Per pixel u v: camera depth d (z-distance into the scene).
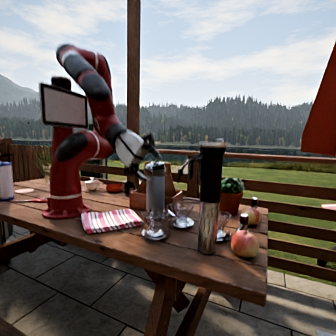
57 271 1.702
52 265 1.778
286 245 1.632
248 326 1.246
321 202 4.099
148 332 0.603
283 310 1.377
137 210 1.041
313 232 1.543
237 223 0.913
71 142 0.854
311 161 1.449
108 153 1.044
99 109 0.715
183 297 0.942
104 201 1.172
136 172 0.660
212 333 1.193
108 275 1.678
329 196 1.473
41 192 1.314
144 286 1.566
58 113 0.864
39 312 1.291
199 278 0.549
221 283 0.525
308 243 2.346
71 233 0.759
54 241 2.197
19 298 1.397
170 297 0.617
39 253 1.956
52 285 1.536
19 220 0.873
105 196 1.277
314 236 1.544
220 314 1.329
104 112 0.728
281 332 1.212
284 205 1.603
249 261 0.617
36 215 0.921
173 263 0.595
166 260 0.609
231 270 0.570
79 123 0.981
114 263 1.847
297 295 1.520
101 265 1.809
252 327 1.240
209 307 1.384
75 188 0.938
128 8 1.808
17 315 1.261
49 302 1.374
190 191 1.887
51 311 1.303
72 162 0.879
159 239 0.740
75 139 0.863
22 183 1.551
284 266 1.658
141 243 0.706
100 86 0.687
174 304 0.946
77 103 0.959
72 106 0.933
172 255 0.638
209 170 0.603
